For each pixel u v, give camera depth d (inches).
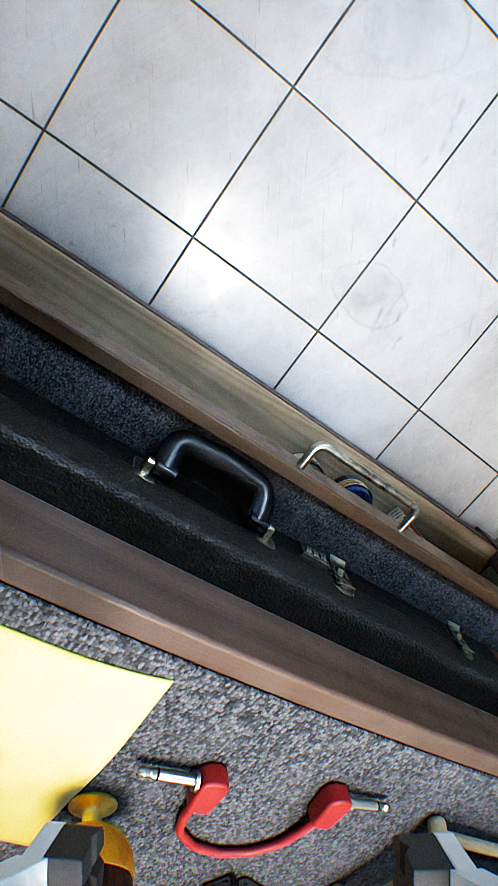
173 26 28.71
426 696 11.01
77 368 18.62
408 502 23.20
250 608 9.53
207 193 33.16
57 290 31.04
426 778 10.67
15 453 15.65
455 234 36.15
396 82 31.37
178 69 29.78
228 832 10.67
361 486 38.45
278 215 34.28
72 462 16.25
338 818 10.05
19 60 28.50
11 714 8.22
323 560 22.28
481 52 30.98
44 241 30.21
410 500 23.25
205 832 10.56
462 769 10.71
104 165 31.68
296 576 19.68
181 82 30.11
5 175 31.18
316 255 35.74
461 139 33.32
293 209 34.21
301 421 36.95
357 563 24.28
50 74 29.05
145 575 8.33
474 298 38.45
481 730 11.27
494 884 3.61
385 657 21.79
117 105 30.26
